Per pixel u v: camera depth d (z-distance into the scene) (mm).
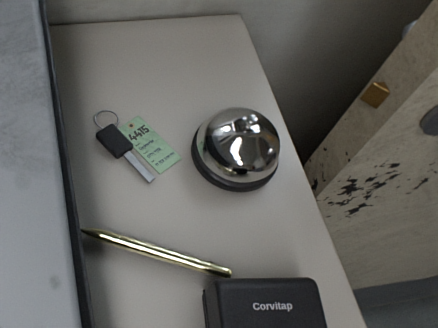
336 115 849
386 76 445
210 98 519
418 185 611
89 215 442
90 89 510
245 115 450
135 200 454
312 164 583
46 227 259
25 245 256
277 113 518
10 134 266
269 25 623
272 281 375
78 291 307
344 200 610
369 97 459
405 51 419
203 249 437
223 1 573
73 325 252
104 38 545
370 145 489
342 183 561
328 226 688
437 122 456
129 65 530
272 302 365
